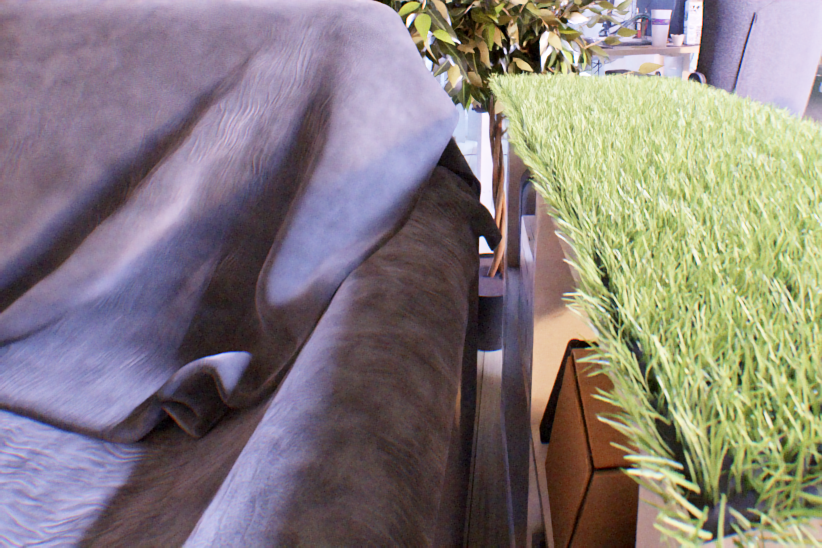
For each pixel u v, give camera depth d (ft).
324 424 1.136
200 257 2.164
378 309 1.560
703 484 0.518
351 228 2.053
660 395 0.598
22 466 1.548
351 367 1.314
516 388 2.491
